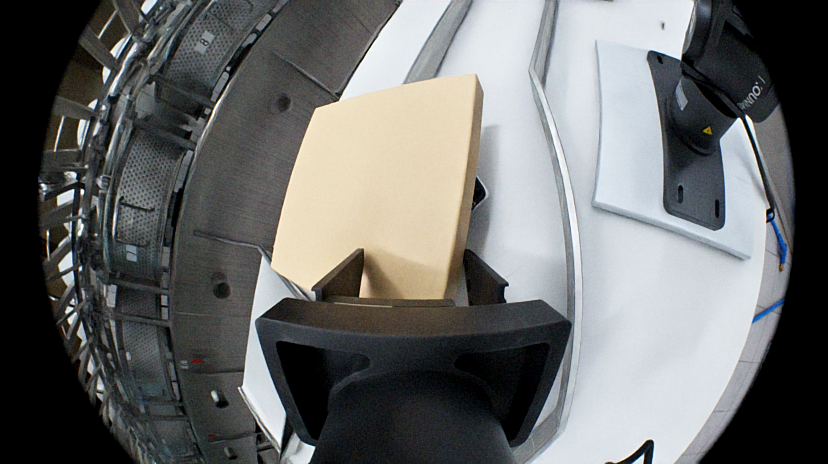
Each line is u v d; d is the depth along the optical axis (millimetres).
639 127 132
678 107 90
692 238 96
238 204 675
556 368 57
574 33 189
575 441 98
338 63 838
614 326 122
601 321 130
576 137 175
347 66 879
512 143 206
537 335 56
